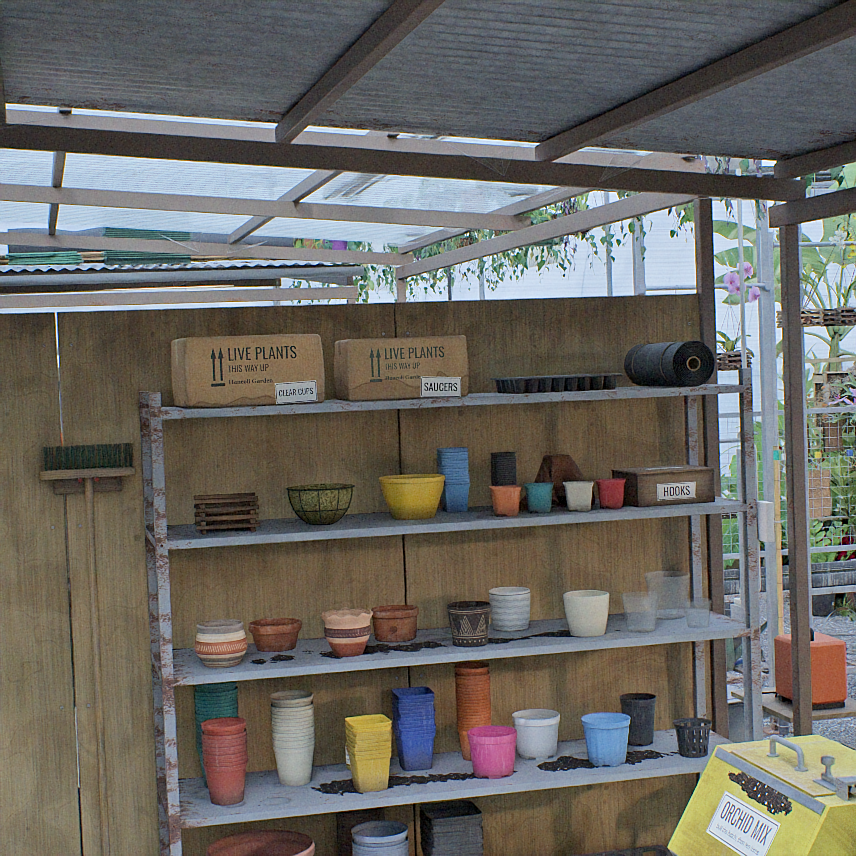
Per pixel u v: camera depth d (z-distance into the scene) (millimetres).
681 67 3791
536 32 3467
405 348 4533
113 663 4779
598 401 5136
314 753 4942
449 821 4702
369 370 4515
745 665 5655
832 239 7128
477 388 5033
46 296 9083
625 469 4882
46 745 4738
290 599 4907
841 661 5548
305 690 4928
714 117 4464
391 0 3228
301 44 3706
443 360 4557
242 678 4373
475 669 4832
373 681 4981
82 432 4734
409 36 3551
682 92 3865
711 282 5213
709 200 5201
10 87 4357
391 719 4999
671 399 5199
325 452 4919
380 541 4972
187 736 4842
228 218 12278
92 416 4740
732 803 2588
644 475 4748
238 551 4862
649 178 5035
